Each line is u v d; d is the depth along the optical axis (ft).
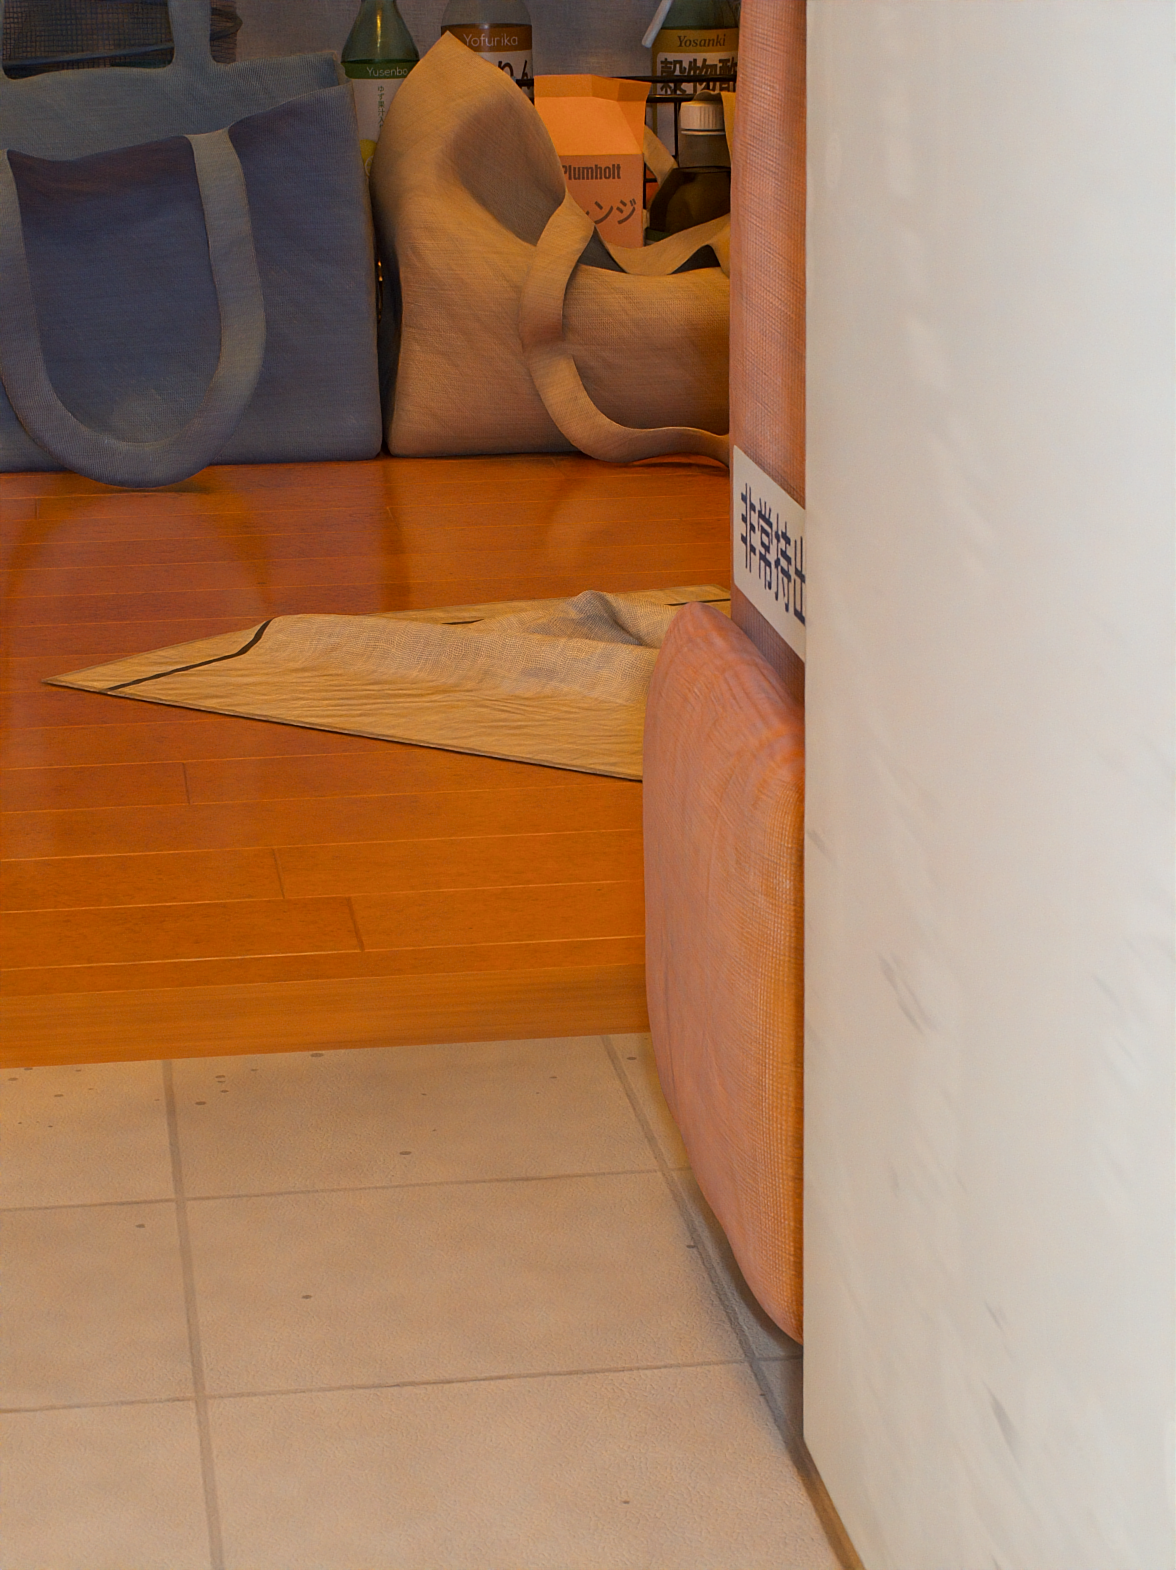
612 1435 3.320
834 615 2.537
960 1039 2.227
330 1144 4.039
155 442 7.779
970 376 2.126
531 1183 3.919
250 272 7.758
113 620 6.596
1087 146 1.865
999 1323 2.164
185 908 4.896
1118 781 1.862
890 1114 2.434
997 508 2.079
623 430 7.967
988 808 2.132
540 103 8.259
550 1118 4.109
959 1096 2.237
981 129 2.075
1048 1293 2.049
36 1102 4.180
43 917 4.865
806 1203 2.738
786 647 3.402
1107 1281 1.927
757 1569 3.068
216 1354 3.502
